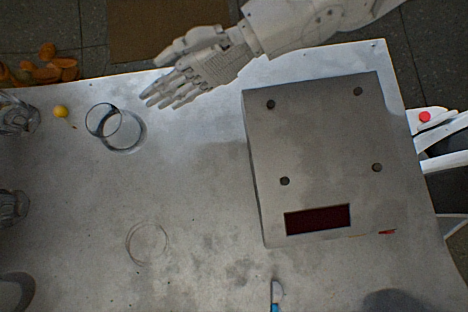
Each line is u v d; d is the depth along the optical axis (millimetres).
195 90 405
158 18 1424
